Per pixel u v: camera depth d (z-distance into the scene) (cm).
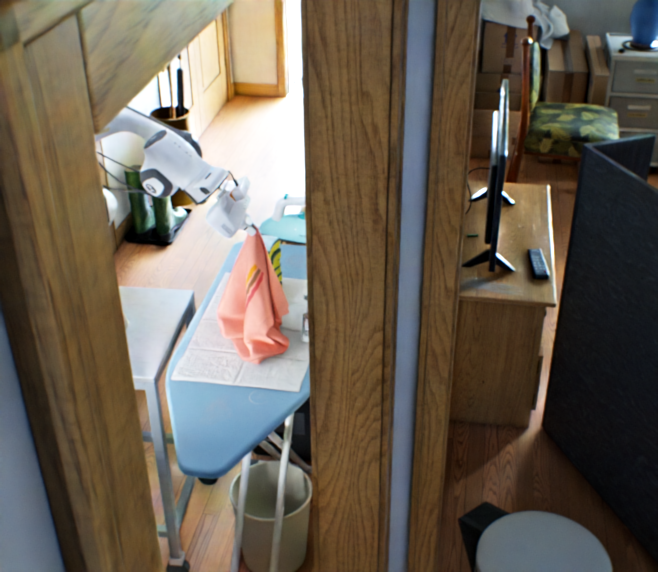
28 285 25.7
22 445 28.7
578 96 506.9
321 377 159.7
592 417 296.9
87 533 31.1
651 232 249.6
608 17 563.7
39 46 25.0
